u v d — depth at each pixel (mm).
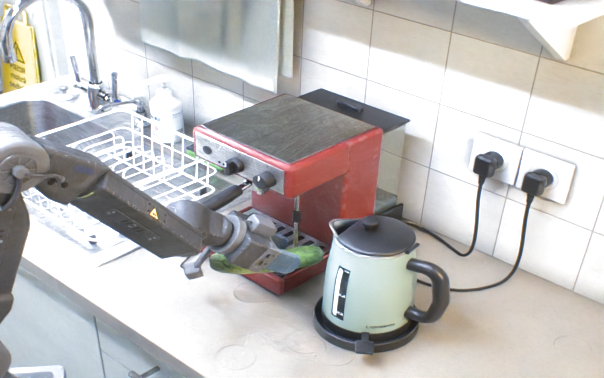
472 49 1344
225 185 1733
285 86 1678
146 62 1957
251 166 1312
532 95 1310
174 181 1744
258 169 1304
